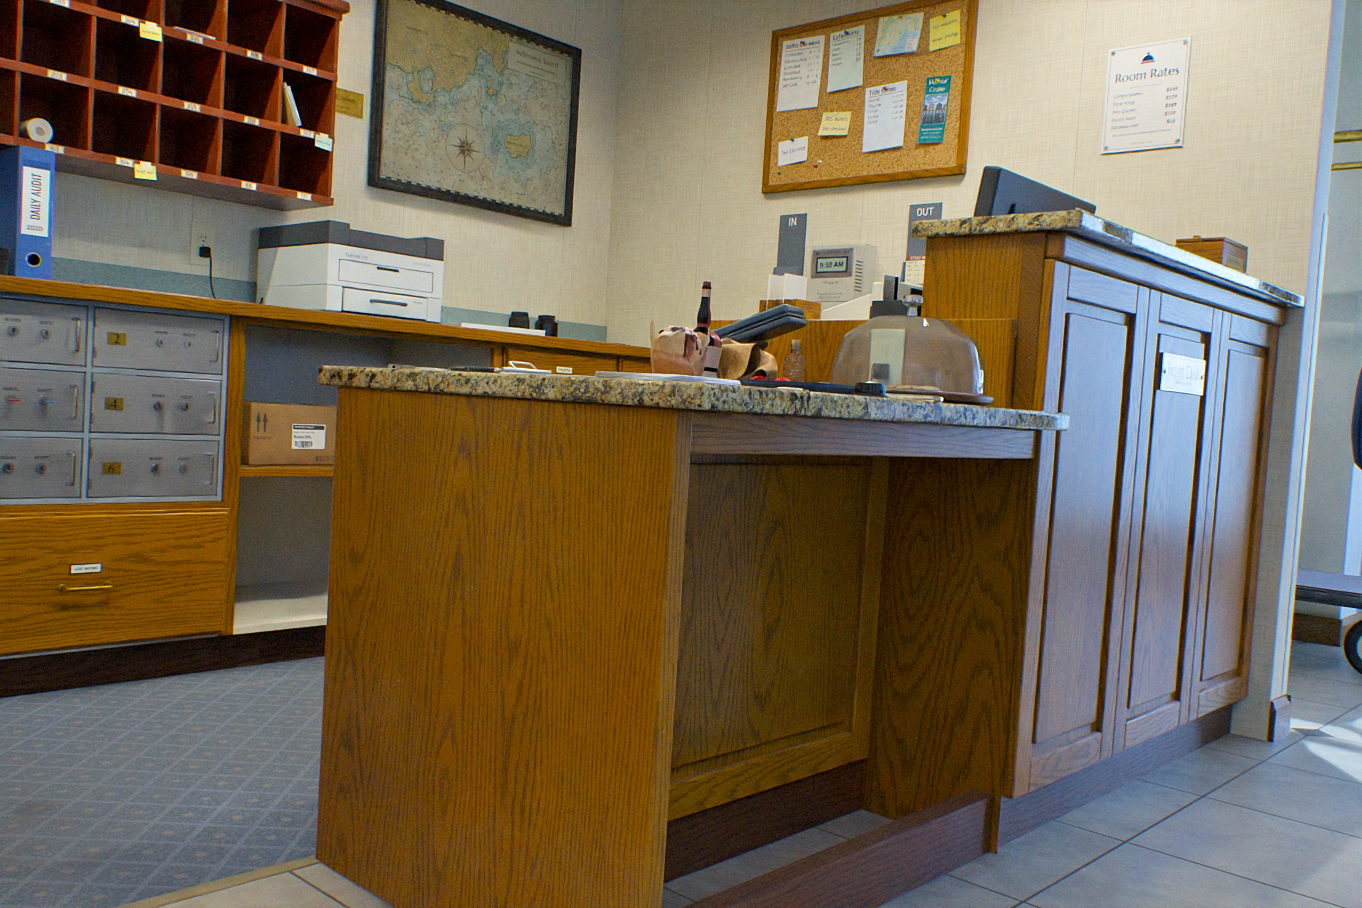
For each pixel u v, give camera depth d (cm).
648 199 432.5
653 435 131.6
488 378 149.9
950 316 207.4
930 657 209.2
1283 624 289.9
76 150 280.7
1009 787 198.9
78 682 268.2
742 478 185.0
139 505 269.2
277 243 327.7
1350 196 427.1
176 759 223.0
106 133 309.6
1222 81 295.4
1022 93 332.2
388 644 166.9
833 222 376.1
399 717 164.9
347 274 314.2
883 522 215.3
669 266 425.0
